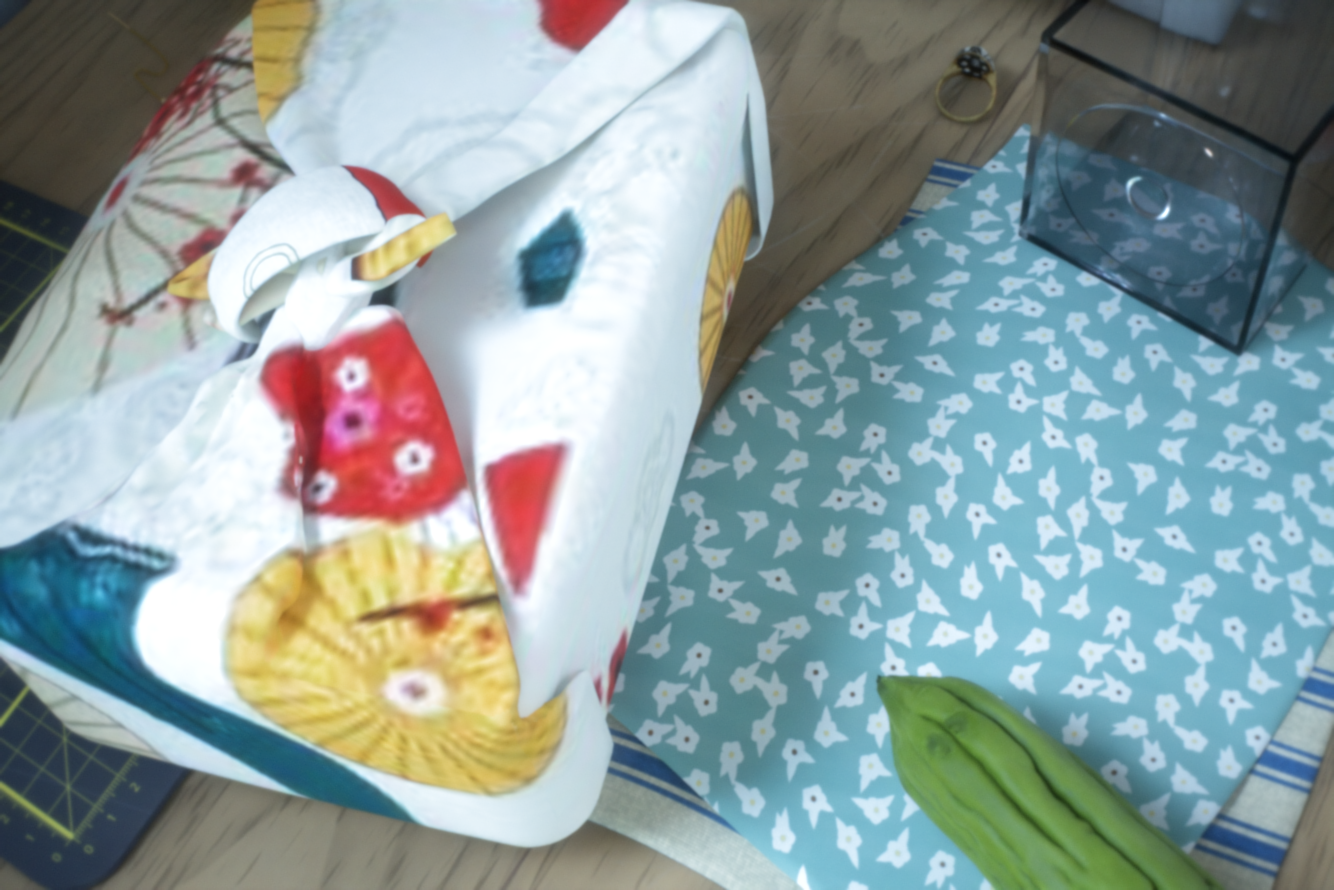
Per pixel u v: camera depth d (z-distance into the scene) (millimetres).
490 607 305
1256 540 387
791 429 421
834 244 459
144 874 364
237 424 332
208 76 426
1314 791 348
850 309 443
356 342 336
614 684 363
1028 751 325
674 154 369
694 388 399
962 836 326
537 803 326
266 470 324
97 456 343
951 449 412
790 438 419
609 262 350
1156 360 423
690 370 392
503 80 395
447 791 324
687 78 391
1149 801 349
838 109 492
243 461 325
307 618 308
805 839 354
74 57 551
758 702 374
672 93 385
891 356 431
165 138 414
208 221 385
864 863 349
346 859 363
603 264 350
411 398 331
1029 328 433
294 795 374
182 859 366
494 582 309
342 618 308
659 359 350
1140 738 358
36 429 353
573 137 376
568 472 320
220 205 387
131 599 310
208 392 335
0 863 368
